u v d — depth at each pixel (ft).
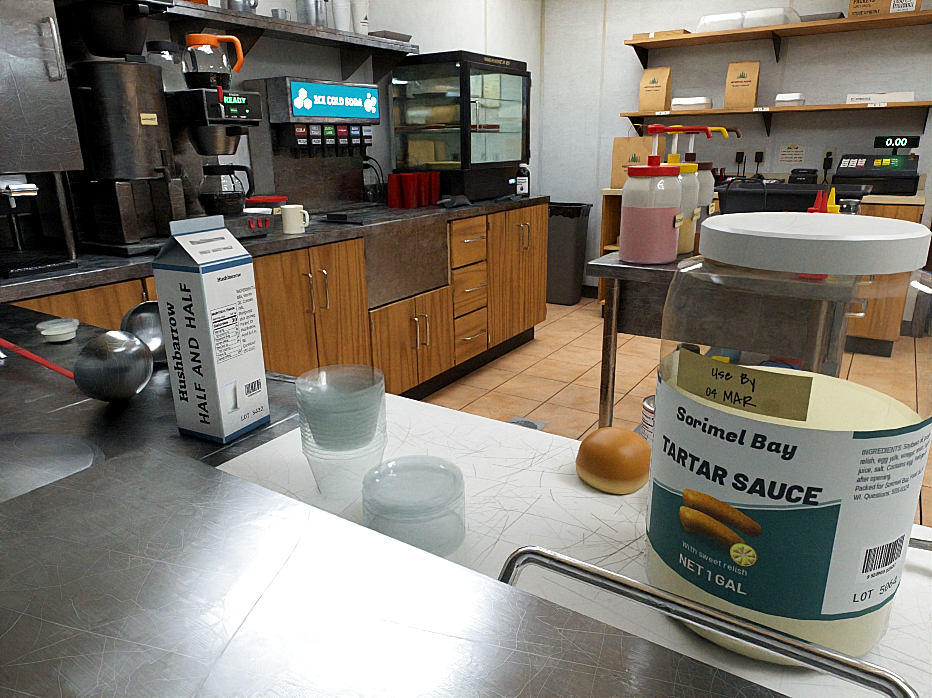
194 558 1.278
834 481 1.091
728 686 0.960
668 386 1.271
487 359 12.172
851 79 12.904
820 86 13.217
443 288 10.179
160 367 3.118
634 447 1.856
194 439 2.344
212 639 1.068
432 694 0.954
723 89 14.205
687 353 1.193
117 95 6.028
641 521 1.722
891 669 1.232
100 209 6.438
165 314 2.247
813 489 1.101
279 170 9.262
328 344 8.202
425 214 9.608
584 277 17.170
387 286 9.122
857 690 1.186
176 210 6.748
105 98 6.015
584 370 11.781
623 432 1.915
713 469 1.186
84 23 5.904
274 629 1.087
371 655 1.029
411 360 9.748
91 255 6.419
